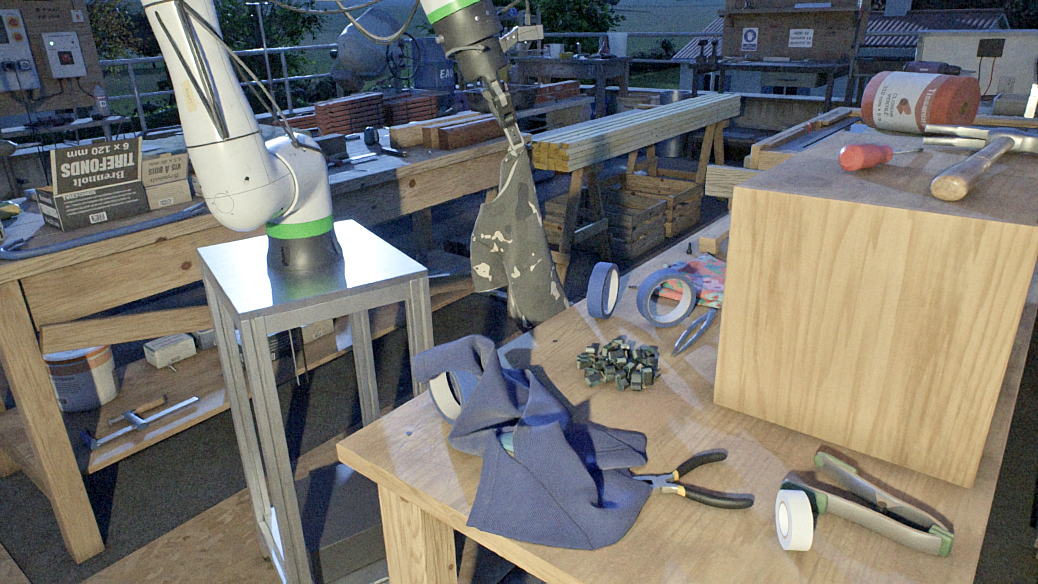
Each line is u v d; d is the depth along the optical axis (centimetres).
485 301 341.5
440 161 255.4
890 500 70.6
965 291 69.1
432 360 86.6
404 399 255.9
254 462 170.5
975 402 71.7
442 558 93.2
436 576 93.1
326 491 169.2
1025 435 223.9
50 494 178.8
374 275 131.9
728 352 88.6
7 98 466.0
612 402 93.5
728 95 467.3
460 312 330.1
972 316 69.4
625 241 411.1
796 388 84.2
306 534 155.4
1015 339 106.5
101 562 185.1
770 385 86.3
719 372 90.4
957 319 70.4
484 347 87.3
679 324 115.5
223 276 134.1
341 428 241.1
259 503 174.6
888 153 88.0
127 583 176.6
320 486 171.1
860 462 79.7
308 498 167.0
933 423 75.1
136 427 203.7
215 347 254.3
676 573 65.1
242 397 163.2
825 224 75.8
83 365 210.7
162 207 198.7
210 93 106.6
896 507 70.4
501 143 280.3
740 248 83.1
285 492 133.7
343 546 154.1
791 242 78.9
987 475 76.8
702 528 70.5
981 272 67.7
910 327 73.5
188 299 354.2
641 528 70.8
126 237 174.4
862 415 79.9
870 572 64.4
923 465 77.2
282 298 122.7
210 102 106.9
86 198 180.7
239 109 111.6
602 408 92.2
